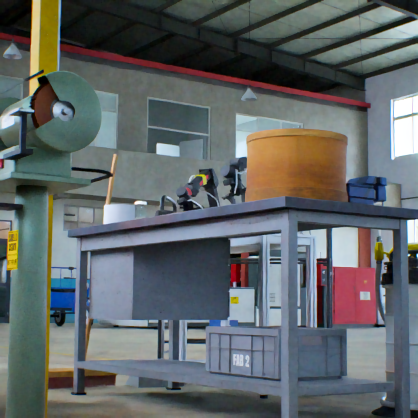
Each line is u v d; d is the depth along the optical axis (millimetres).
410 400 3709
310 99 29613
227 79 27506
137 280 4220
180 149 27756
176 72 26636
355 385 3304
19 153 2531
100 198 24300
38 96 2559
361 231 30312
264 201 3242
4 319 22989
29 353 2655
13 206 2668
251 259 6195
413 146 29344
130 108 25623
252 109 28175
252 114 28158
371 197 3631
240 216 3435
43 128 2543
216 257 4491
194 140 27483
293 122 29145
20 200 2714
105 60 25283
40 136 2535
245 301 19509
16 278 2687
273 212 3265
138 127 25724
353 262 30119
